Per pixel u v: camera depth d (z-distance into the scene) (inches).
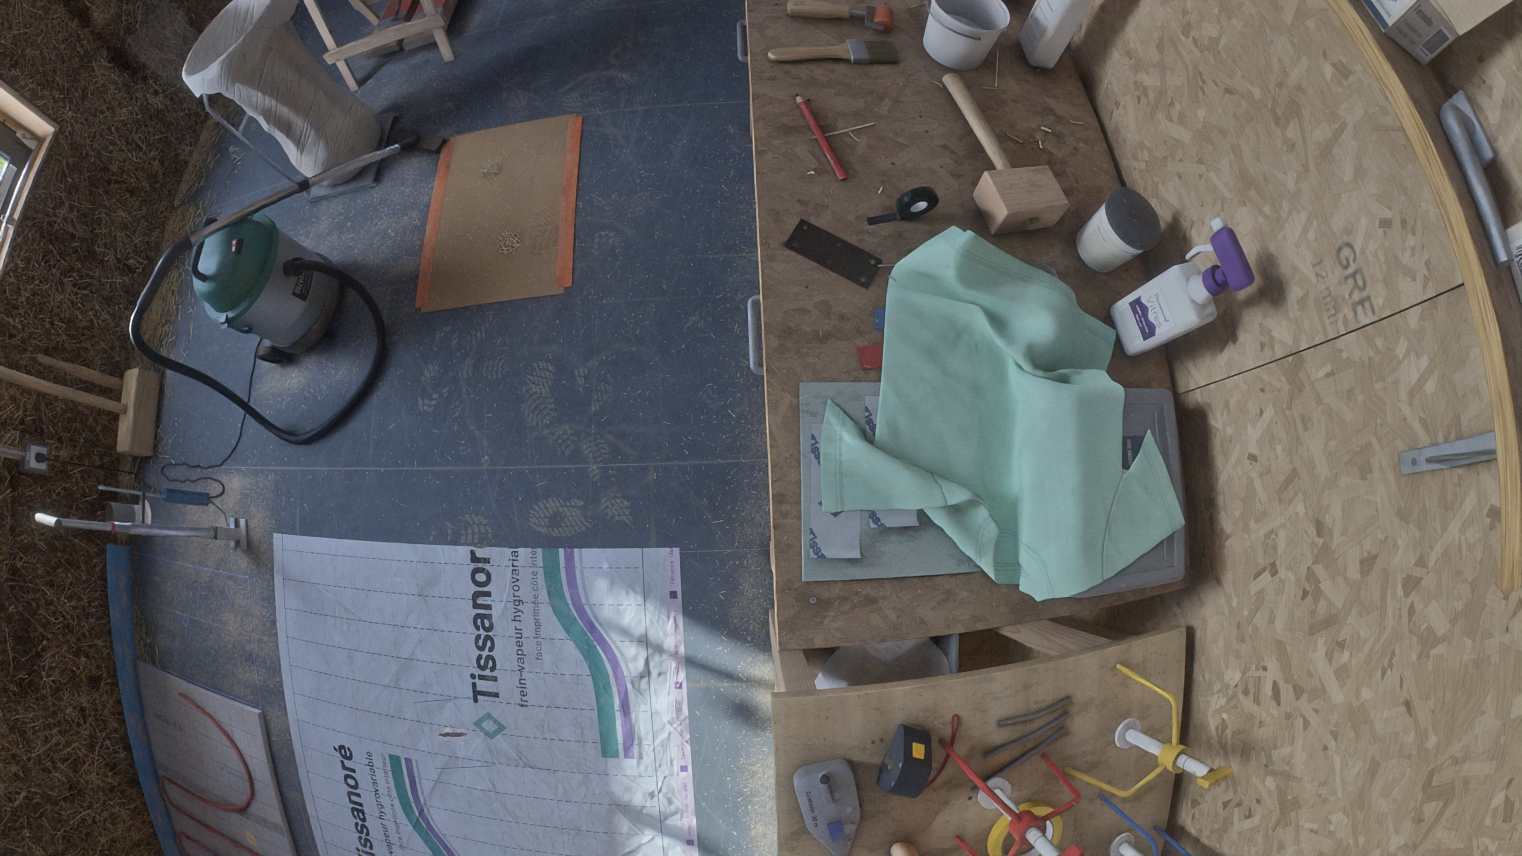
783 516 25.33
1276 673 17.48
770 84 30.18
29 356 32.55
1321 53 12.22
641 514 56.04
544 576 54.50
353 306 60.23
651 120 65.54
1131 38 25.34
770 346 26.90
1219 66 18.96
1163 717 23.15
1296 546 17.59
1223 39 17.97
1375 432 13.24
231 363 58.53
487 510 55.74
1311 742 13.95
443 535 55.05
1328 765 12.42
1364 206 12.51
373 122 60.93
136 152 50.17
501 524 55.49
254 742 46.93
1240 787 17.65
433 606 53.38
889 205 28.58
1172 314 22.39
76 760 27.05
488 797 49.08
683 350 59.48
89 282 44.71
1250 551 20.75
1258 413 20.58
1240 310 21.41
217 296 40.74
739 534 55.82
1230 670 20.86
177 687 47.19
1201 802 20.23
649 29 69.16
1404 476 11.57
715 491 56.63
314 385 58.11
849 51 30.27
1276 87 15.65
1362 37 6.40
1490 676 5.33
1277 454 19.25
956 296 27.47
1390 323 12.14
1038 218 26.87
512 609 53.63
